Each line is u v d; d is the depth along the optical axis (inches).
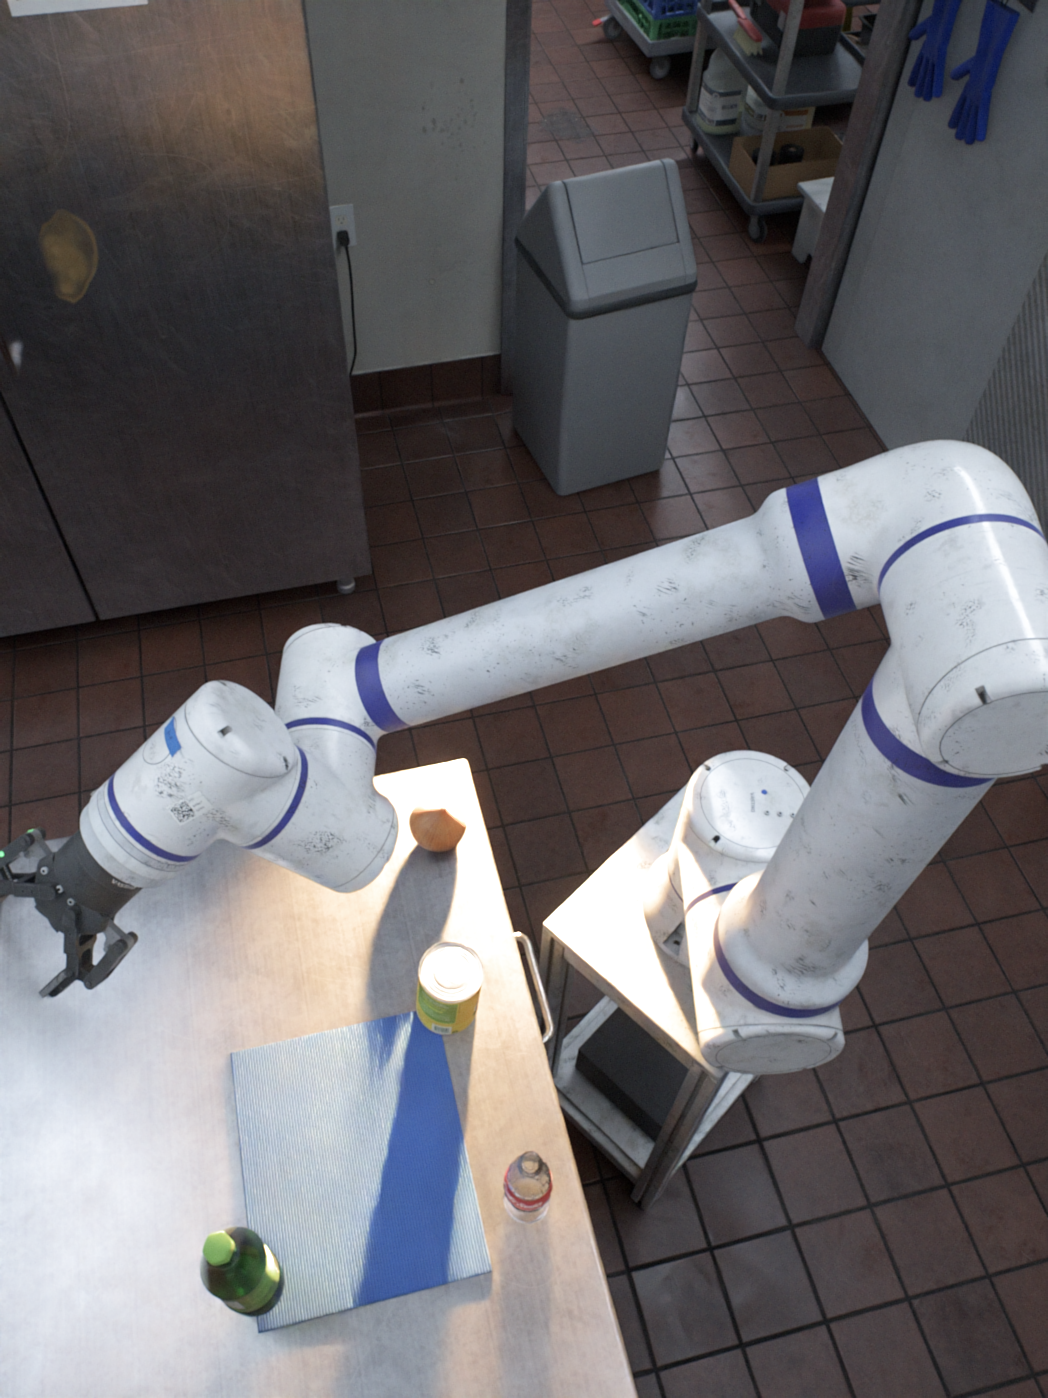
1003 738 29.10
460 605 115.92
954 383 115.78
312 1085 51.13
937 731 28.88
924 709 29.18
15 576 98.52
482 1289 46.33
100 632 113.38
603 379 113.66
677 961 58.98
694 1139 78.84
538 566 119.32
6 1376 44.33
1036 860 98.53
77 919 37.64
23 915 56.26
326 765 38.10
